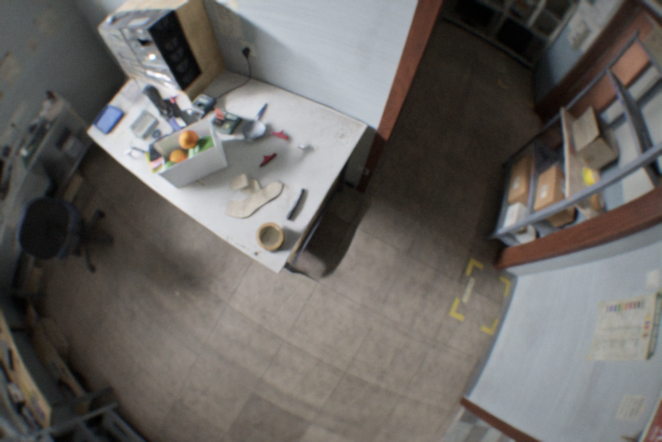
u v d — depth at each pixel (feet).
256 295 5.158
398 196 5.912
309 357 4.779
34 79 3.168
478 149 6.438
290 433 4.174
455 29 8.551
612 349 1.542
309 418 4.320
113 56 5.511
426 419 4.268
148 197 5.785
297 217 3.146
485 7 7.106
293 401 4.447
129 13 2.406
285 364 4.715
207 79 3.727
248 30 2.909
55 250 3.387
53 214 3.230
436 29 8.384
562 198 3.604
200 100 3.552
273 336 4.898
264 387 4.527
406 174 6.098
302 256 5.443
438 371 4.658
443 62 7.604
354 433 4.199
